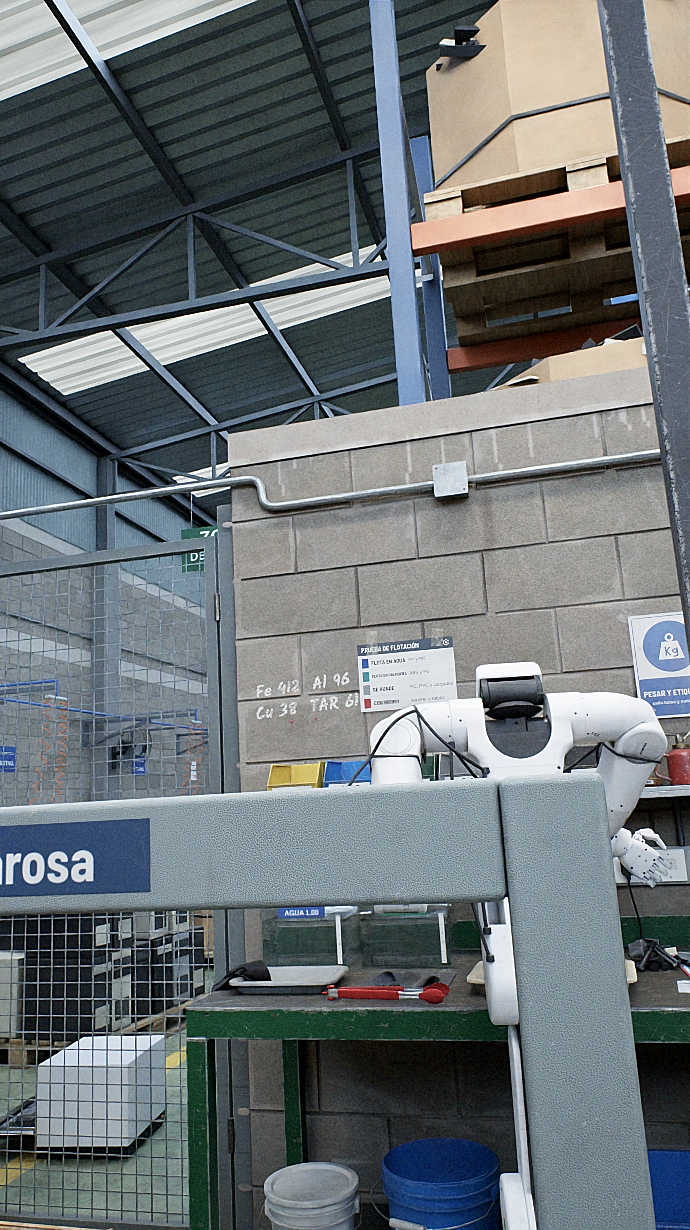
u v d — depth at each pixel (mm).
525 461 2748
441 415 2843
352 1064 2536
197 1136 1911
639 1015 1740
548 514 2700
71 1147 3402
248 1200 2563
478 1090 2438
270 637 2857
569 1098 471
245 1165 2584
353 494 2839
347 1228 2056
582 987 480
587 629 2604
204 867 547
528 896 496
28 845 579
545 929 491
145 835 560
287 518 2915
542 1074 477
